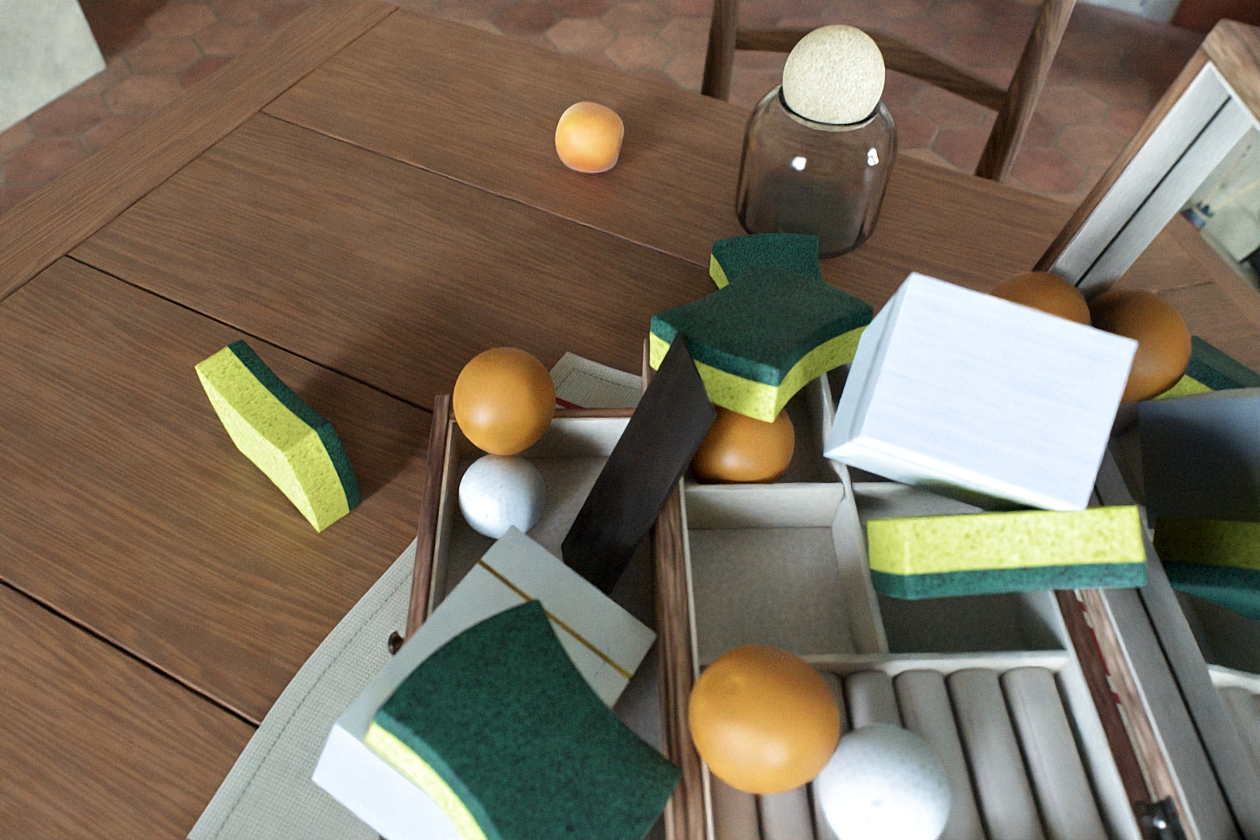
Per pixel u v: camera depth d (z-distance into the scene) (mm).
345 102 735
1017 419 304
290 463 437
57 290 595
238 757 414
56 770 409
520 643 322
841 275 624
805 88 558
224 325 580
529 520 450
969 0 2433
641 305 601
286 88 746
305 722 423
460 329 583
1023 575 322
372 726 299
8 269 606
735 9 1093
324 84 750
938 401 306
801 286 448
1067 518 321
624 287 611
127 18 2264
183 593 464
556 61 781
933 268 631
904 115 2092
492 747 297
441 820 313
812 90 555
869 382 332
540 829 287
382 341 575
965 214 668
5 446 517
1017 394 304
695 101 749
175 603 460
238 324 581
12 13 1890
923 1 2423
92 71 2095
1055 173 1971
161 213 645
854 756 305
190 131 706
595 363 566
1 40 1890
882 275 625
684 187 679
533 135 714
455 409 443
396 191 668
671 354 406
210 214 646
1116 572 315
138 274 607
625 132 720
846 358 440
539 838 285
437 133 713
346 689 433
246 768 410
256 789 404
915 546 322
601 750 310
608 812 298
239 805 400
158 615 456
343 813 399
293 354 566
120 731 420
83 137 1958
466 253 628
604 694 353
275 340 573
